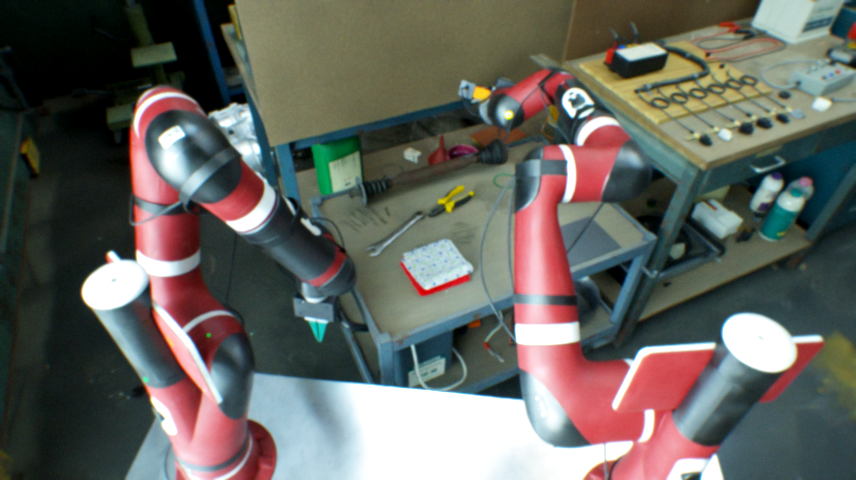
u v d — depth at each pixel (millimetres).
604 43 1783
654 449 873
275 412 1239
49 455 1697
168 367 827
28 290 2190
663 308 1914
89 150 2905
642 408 802
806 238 2164
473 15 1551
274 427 1213
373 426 1215
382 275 1451
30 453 1702
